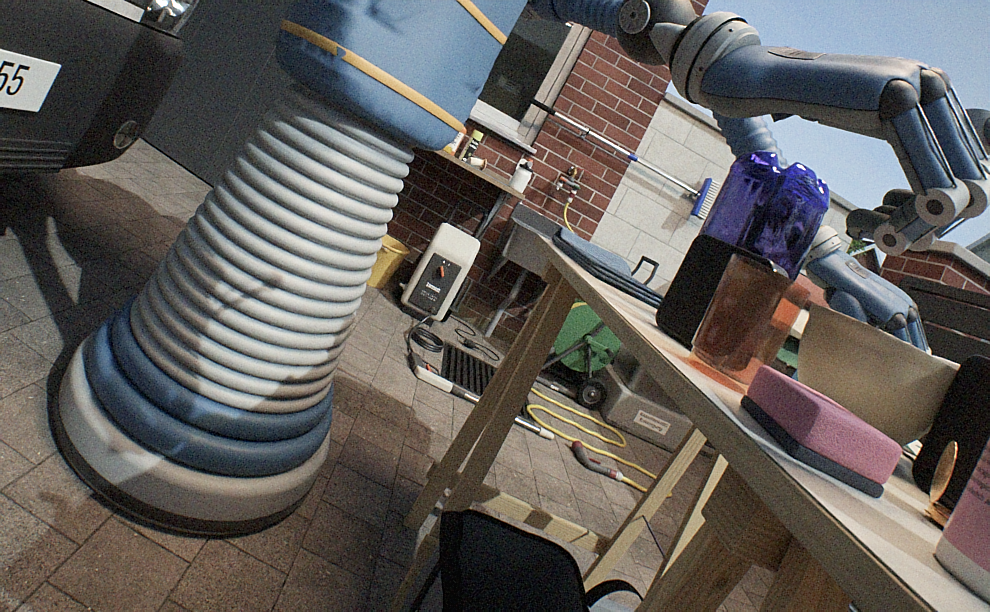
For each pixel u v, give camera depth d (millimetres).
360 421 1494
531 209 3164
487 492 1153
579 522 1522
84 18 991
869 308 696
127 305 981
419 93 1007
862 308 702
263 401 908
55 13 903
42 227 1459
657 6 479
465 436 1121
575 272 790
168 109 2988
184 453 809
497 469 1619
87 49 1029
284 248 928
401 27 967
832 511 207
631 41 500
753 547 265
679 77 455
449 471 1129
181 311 880
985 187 299
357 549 994
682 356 469
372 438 1439
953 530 197
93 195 1892
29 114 945
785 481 238
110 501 770
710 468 992
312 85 946
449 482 1131
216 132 2945
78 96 1067
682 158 3243
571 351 2709
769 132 888
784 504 230
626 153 3147
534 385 2626
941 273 2171
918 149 304
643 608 334
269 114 1020
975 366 378
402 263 3120
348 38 909
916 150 305
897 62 334
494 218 3163
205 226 939
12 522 639
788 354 912
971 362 384
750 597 1484
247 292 897
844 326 449
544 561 830
